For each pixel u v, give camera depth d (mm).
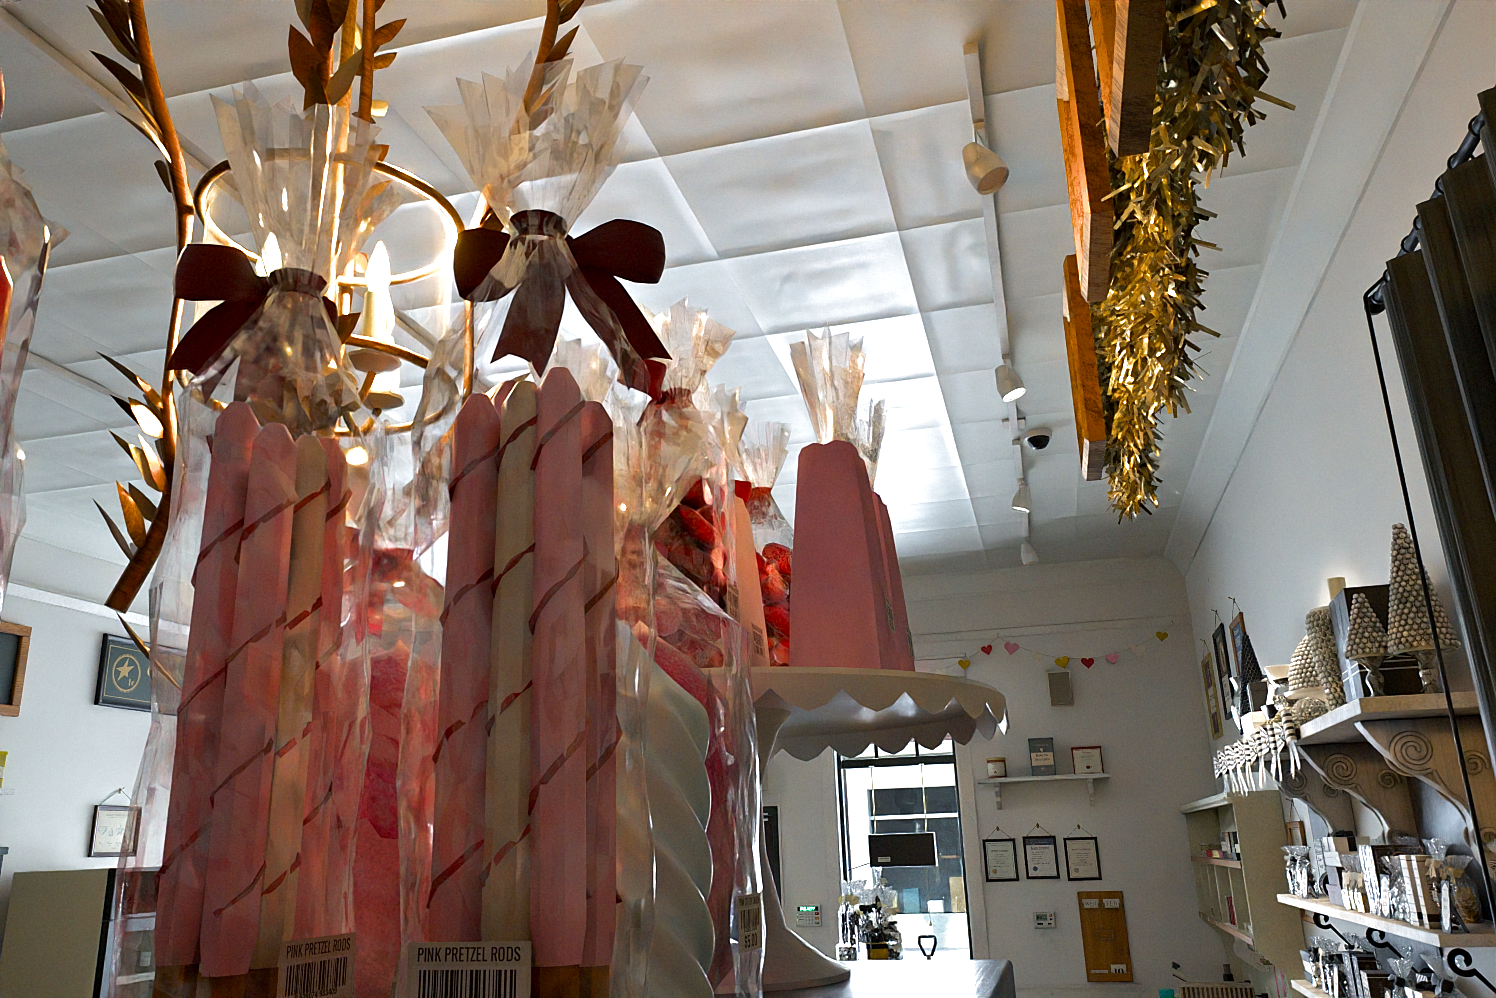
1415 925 2684
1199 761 7309
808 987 679
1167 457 5685
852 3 2560
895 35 2664
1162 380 1047
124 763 6298
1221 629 6234
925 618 8000
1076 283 1432
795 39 2661
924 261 3698
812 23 2617
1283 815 5171
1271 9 2626
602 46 2662
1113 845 7307
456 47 2660
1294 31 2698
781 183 3226
